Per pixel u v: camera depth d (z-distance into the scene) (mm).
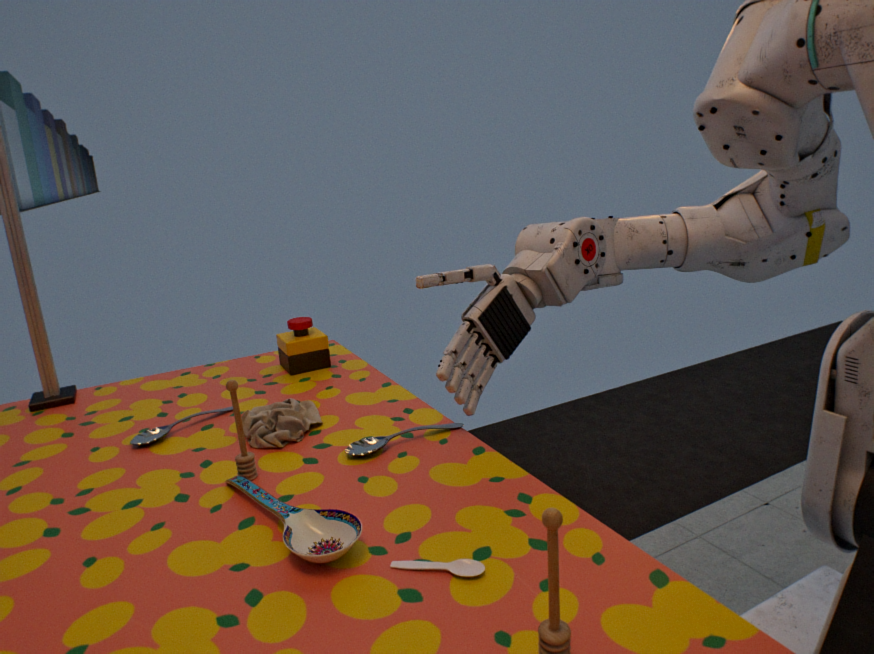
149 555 507
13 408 872
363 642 400
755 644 374
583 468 2075
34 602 454
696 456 2101
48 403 861
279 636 409
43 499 608
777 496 1816
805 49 503
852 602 564
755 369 2877
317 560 466
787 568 1500
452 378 678
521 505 549
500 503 555
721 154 682
